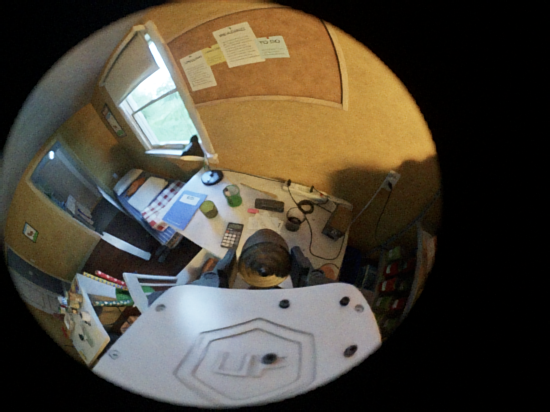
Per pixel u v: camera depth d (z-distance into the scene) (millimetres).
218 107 546
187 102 576
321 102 273
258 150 662
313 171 558
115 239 1148
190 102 563
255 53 224
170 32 164
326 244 446
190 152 614
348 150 354
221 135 707
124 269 1453
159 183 1581
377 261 597
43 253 843
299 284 78
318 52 109
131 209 1496
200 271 816
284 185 666
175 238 1134
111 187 2005
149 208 1247
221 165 951
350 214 390
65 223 1336
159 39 199
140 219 1329
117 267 1498
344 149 365
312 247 463
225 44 217
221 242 594
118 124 1184
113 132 1530
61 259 1223
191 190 883
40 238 827
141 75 443
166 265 1371
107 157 1755
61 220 1259
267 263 101
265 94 373
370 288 404
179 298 50
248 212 658
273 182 735
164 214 808
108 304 588
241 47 215
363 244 636
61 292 1110
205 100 524
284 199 648
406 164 145
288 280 417
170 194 1304
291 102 356
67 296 380
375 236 502
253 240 140
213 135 737
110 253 1702
